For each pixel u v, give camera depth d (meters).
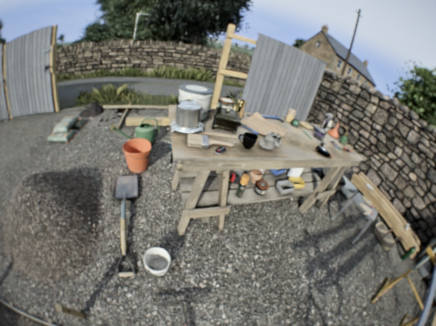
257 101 3.568
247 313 0.868
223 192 1.095
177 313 0.791
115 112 2.763
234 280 1.065
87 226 1.018
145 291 0.856
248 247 1.317
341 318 0.793
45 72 1.793
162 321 0.724
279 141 1.115
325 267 1.225
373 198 2.032
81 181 1.311
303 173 1.872
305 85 3.608
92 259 0.888
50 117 2.195
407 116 1.742
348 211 1.922
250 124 1.258
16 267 0.461
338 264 1.251
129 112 3.119
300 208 1.756
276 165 1.003
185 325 0.698
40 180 0.839
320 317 0.830
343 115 3.180
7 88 1.375
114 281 0.836
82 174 1.470
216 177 1.499
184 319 0.728
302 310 0.894
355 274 1.149
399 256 1.297
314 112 4.005
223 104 1.221
